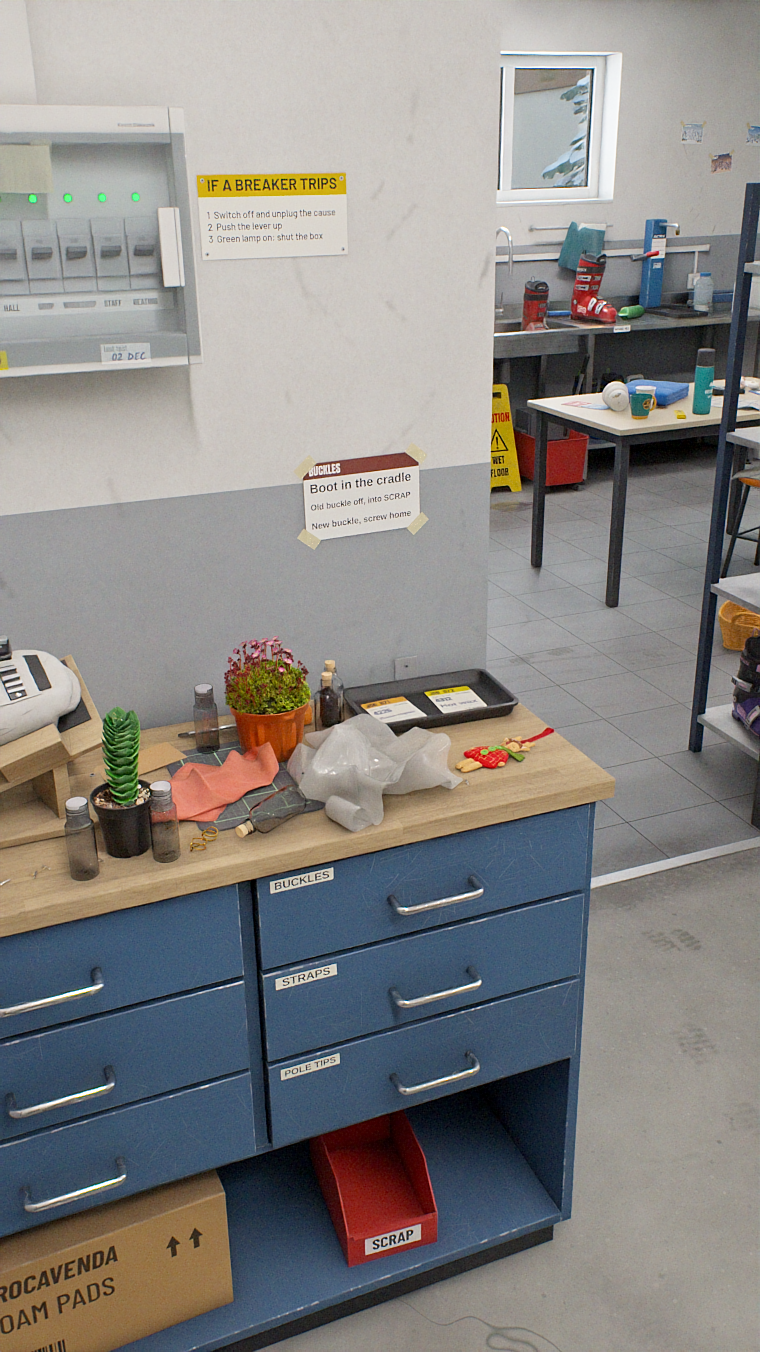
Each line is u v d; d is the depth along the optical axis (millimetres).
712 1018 2548
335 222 1666
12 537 1655
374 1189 2031
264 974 1561
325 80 1597
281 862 1489
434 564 1923
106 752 1431
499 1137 2140
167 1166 1611
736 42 6785
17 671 1447
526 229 6707
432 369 1801
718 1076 2388
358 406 1778
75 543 1691
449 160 1698
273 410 1731
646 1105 2317
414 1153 1990
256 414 1723
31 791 1616
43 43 1460
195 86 1540
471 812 1575
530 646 4512
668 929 2841
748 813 3338
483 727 1805
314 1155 2056
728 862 3108
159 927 1470
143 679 1805
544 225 6740
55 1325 1709
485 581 1972
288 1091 1645
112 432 1655
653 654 4421
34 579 1688
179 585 1772
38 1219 1561
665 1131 2256
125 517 1705
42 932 1411
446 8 1623
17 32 1421
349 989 1621
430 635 1969
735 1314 1906
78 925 1426
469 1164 2084
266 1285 1869
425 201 1705
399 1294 1937
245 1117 1632
